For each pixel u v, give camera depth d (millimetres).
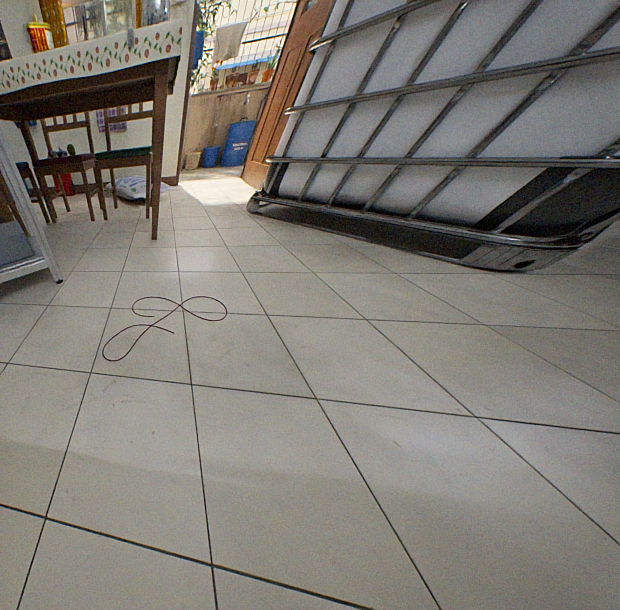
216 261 903
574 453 318
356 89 792
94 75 719
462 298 591
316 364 476
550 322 502
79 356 563
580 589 231
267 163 1728
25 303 792
